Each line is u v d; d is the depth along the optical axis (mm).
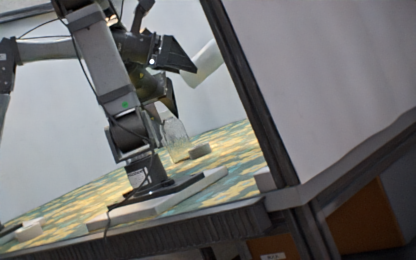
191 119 2462
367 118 979
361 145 970
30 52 1592
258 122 863
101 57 1190
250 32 860
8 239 1519
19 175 2162
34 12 2328
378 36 1070
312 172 857
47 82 2329
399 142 1079
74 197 1963
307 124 875
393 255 2115
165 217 1020
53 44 1597
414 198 2235
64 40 1601
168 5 2392
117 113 1228
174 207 1062
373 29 1069
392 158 1035
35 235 1394
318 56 939
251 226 875
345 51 988
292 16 918
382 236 2157
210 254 2536
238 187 1004
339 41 987
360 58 1000
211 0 856
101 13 1186
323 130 890
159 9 2426
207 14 866
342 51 985
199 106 2431
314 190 869
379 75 1027
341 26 995
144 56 1470
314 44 940
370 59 1019
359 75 990
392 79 1064
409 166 2272
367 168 997
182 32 2376
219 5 850
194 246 950
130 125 1165
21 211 2140
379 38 1070
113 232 1083
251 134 1683
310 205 878
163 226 983
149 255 1019
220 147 1679
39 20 2384
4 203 2103
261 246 2503
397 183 2190
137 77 1620
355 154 953
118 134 1165
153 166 1152
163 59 1440
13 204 2128
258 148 1357
